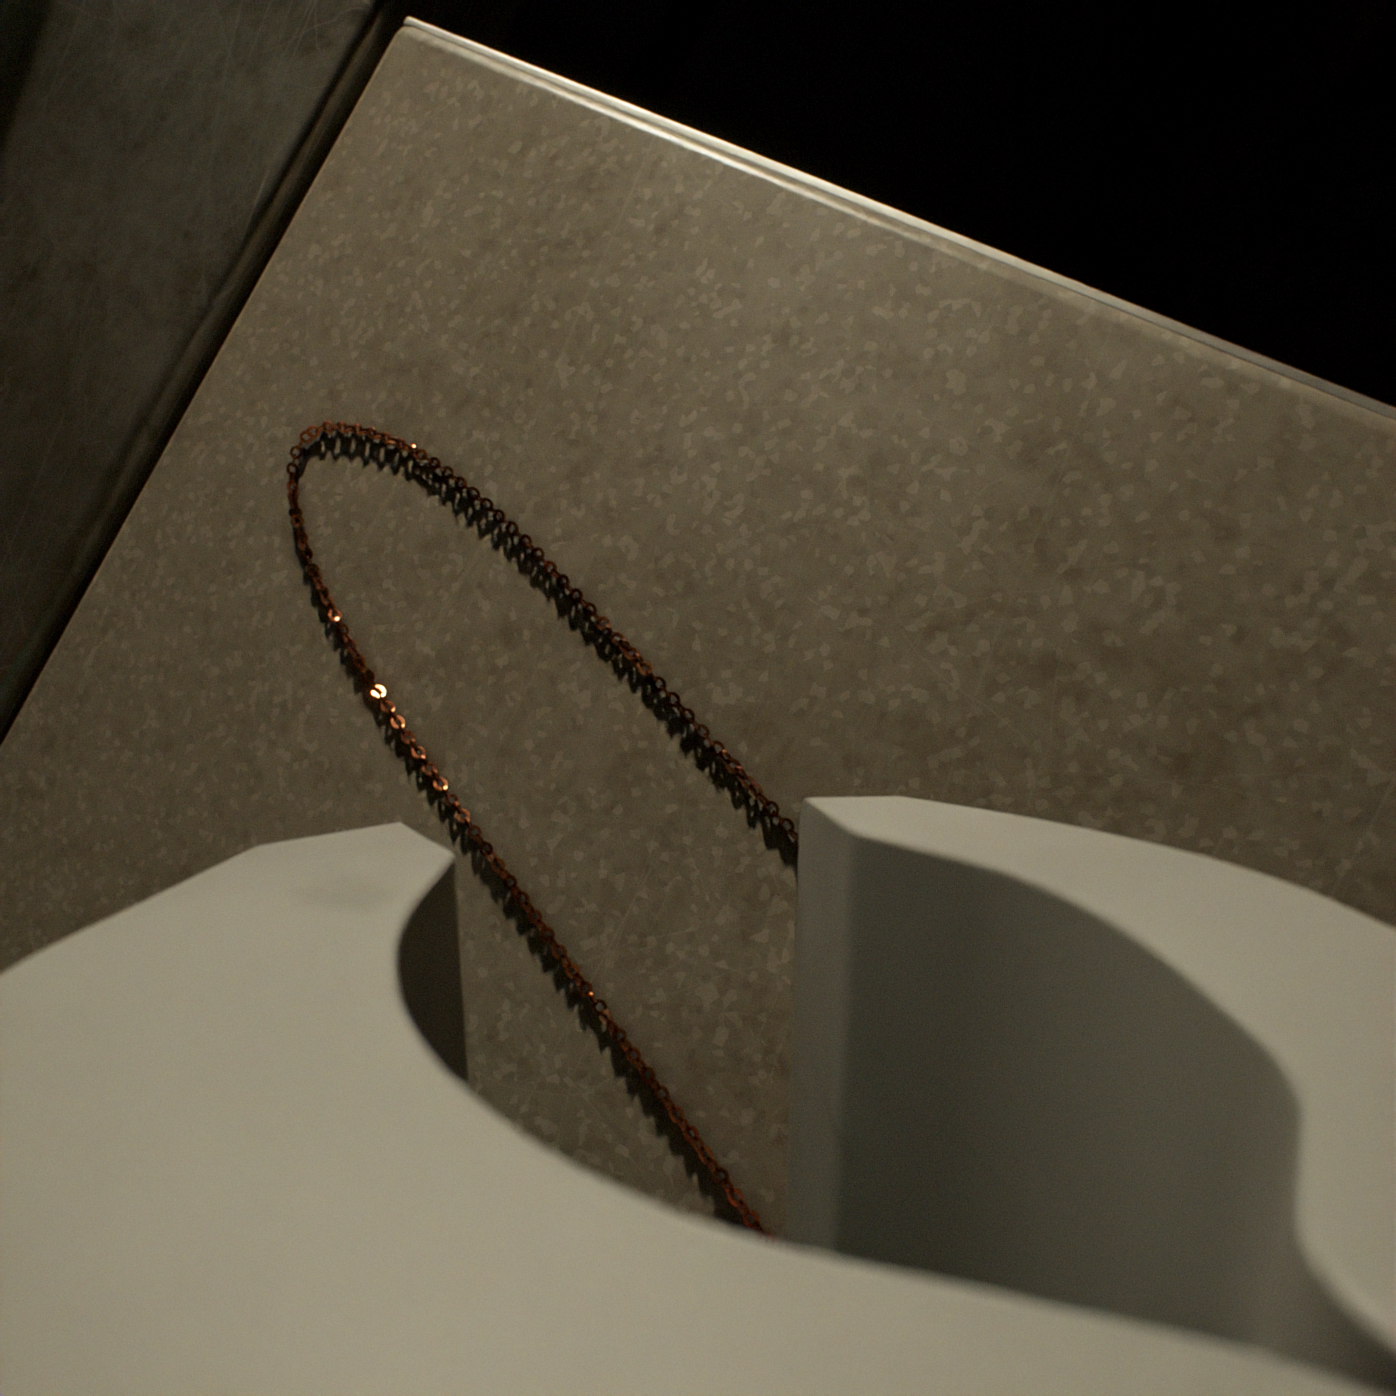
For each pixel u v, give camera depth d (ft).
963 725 0.495
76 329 0.757
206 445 0.695
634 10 1.046
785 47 1.299
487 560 0.602
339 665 0.631
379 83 0.683
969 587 0.502
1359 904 0.427
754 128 1.339
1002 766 0.486
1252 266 3.094
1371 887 0.427
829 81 1.429
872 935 0.263
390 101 0.677
